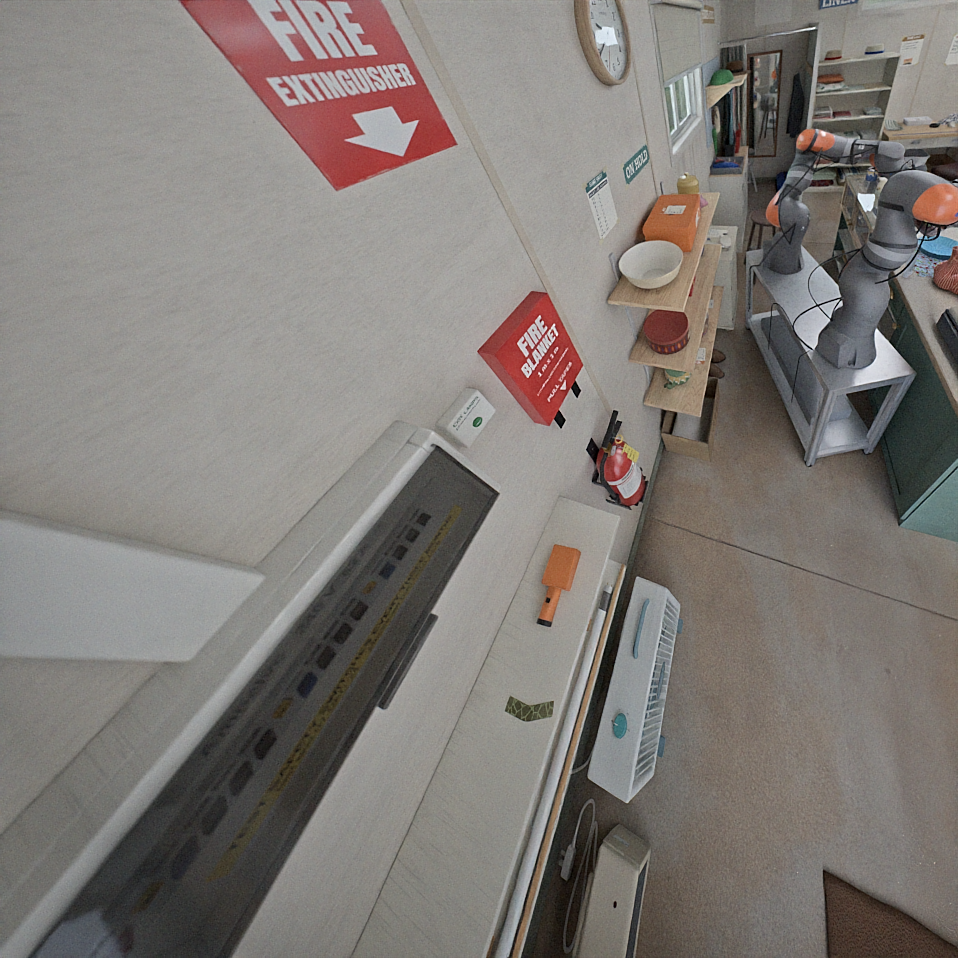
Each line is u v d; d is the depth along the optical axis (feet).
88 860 0.741
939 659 3.789
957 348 3.729
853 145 5.190
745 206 12.202
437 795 1.796
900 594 4.247
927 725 3.456
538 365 2.361
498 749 1.890
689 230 3.986
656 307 3.439
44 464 0.799
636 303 3.495
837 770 3.320
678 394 4.974
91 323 0.848
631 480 3.533
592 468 3.536
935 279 4.784
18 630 0.737
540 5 2.425
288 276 1.197
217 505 1.062
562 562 2.464
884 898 2.815
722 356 7.570
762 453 5.873
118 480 0.894
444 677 1.897
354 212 1.381
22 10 0.754
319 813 1.357
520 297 2.359
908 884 2.847
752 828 3.139
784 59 12.673
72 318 0.824
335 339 1.338
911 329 4.557
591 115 3.192
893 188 3.199
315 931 1.362
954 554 4.481
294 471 1.236
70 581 0.791
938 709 3.525
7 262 0.750
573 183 2.945
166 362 0.958
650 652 3.281
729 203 10.196
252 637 0.994
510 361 2.092
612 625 4.207
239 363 1.093
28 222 0.770
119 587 0.853
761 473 5.614
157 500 0.954
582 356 3.210
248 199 1.096
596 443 3.600
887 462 5.161
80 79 0.821
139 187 0.904
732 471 5.701
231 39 1.042
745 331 8.288
